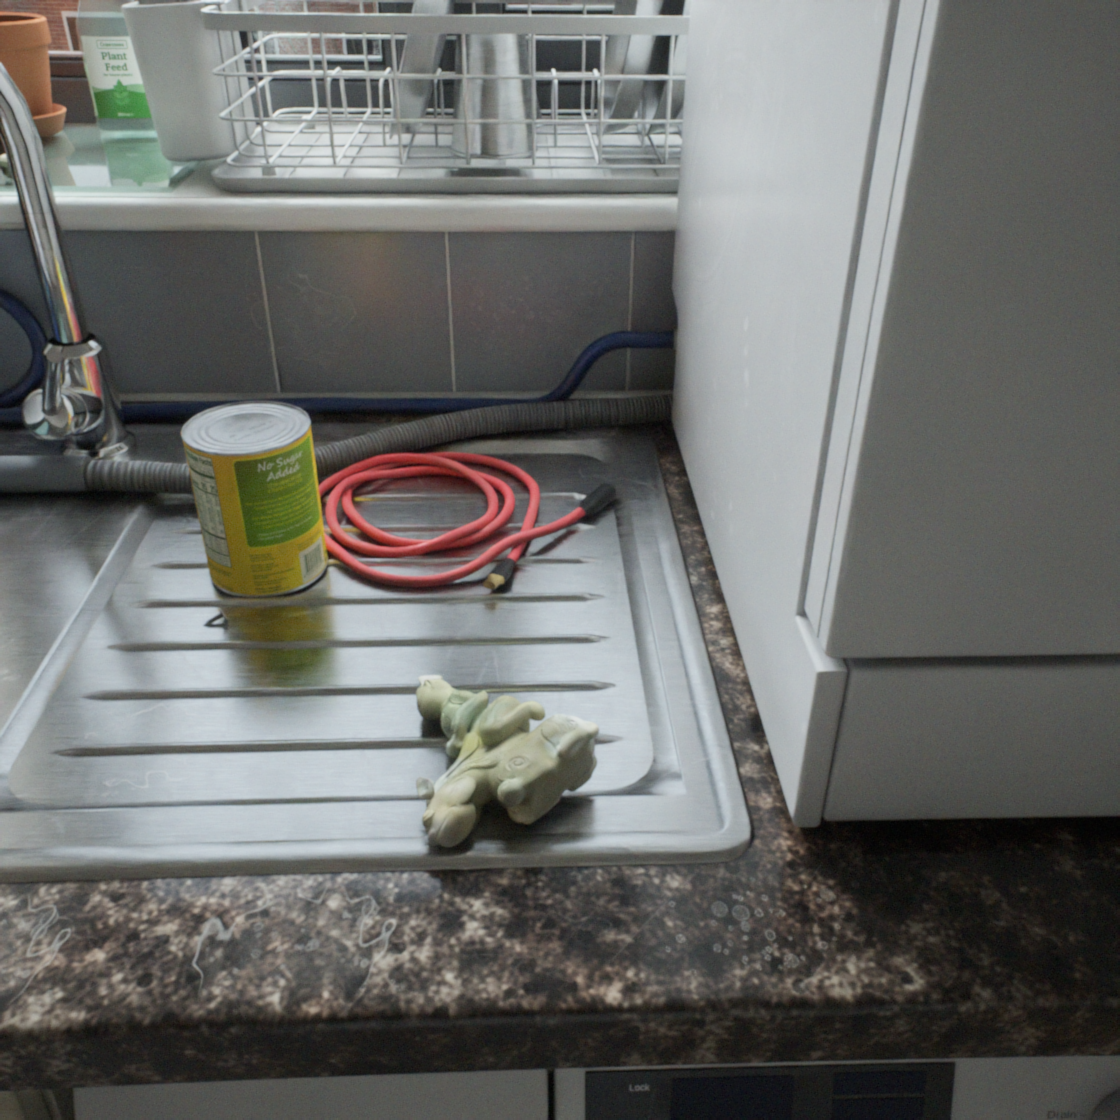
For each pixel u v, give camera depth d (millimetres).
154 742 564
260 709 587
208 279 881
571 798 522
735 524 622
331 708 588
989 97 335
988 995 435
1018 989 437
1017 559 426
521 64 862
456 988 435
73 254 866
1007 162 346
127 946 451
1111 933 462
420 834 502
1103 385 388
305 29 806
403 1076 503
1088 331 377
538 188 865
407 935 456
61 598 666
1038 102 336
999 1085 516
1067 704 467
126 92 1001
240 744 559
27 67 970
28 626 641
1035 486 409
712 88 680
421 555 725
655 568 702
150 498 778
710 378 698
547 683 604
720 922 463
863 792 490
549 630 652
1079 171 348
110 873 482
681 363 822
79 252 866
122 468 771
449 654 631
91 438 813
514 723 526
